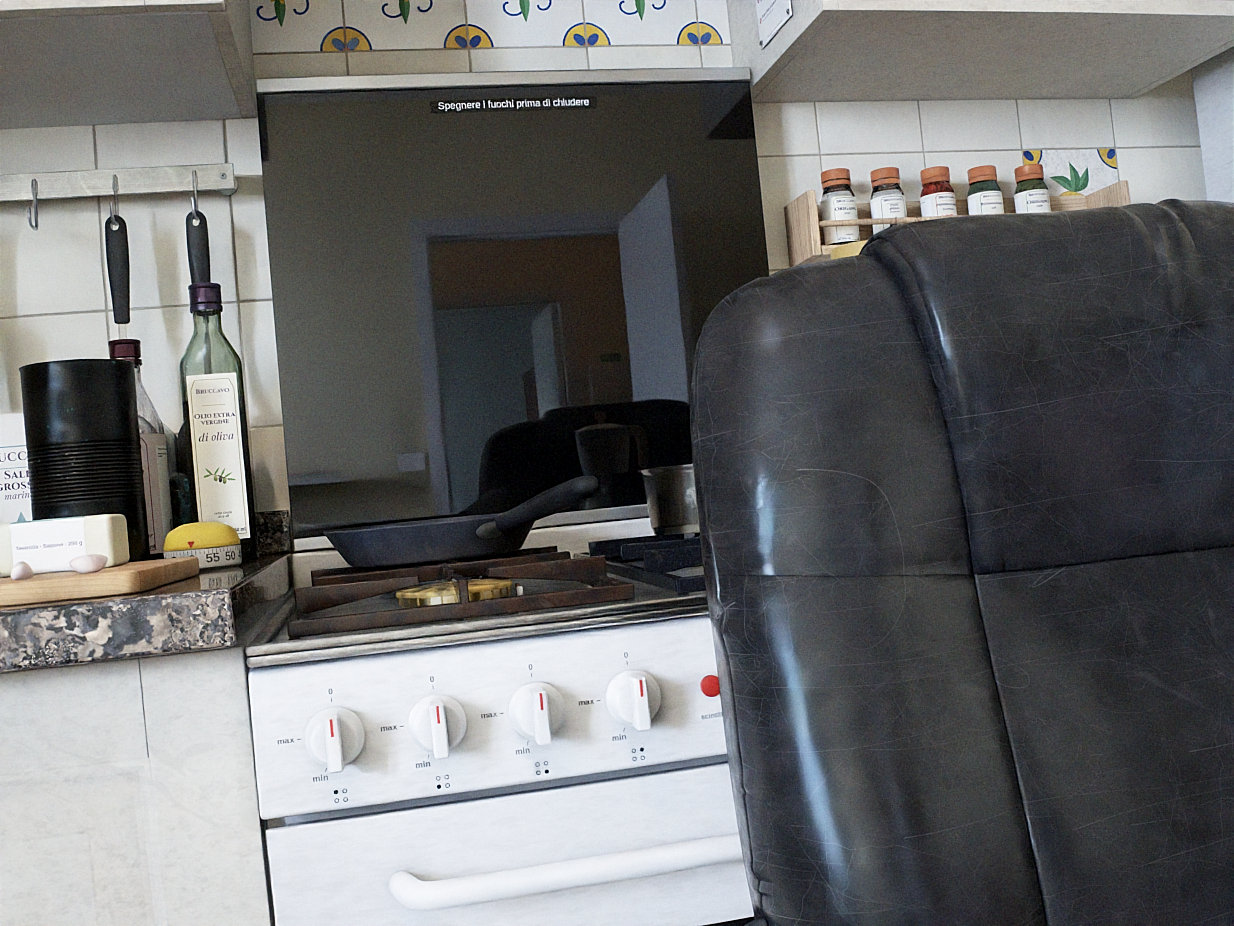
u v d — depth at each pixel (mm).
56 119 1311
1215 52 1455
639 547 1126
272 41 1392
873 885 571
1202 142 1579
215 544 1058
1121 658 664
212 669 802
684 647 858
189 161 1367
